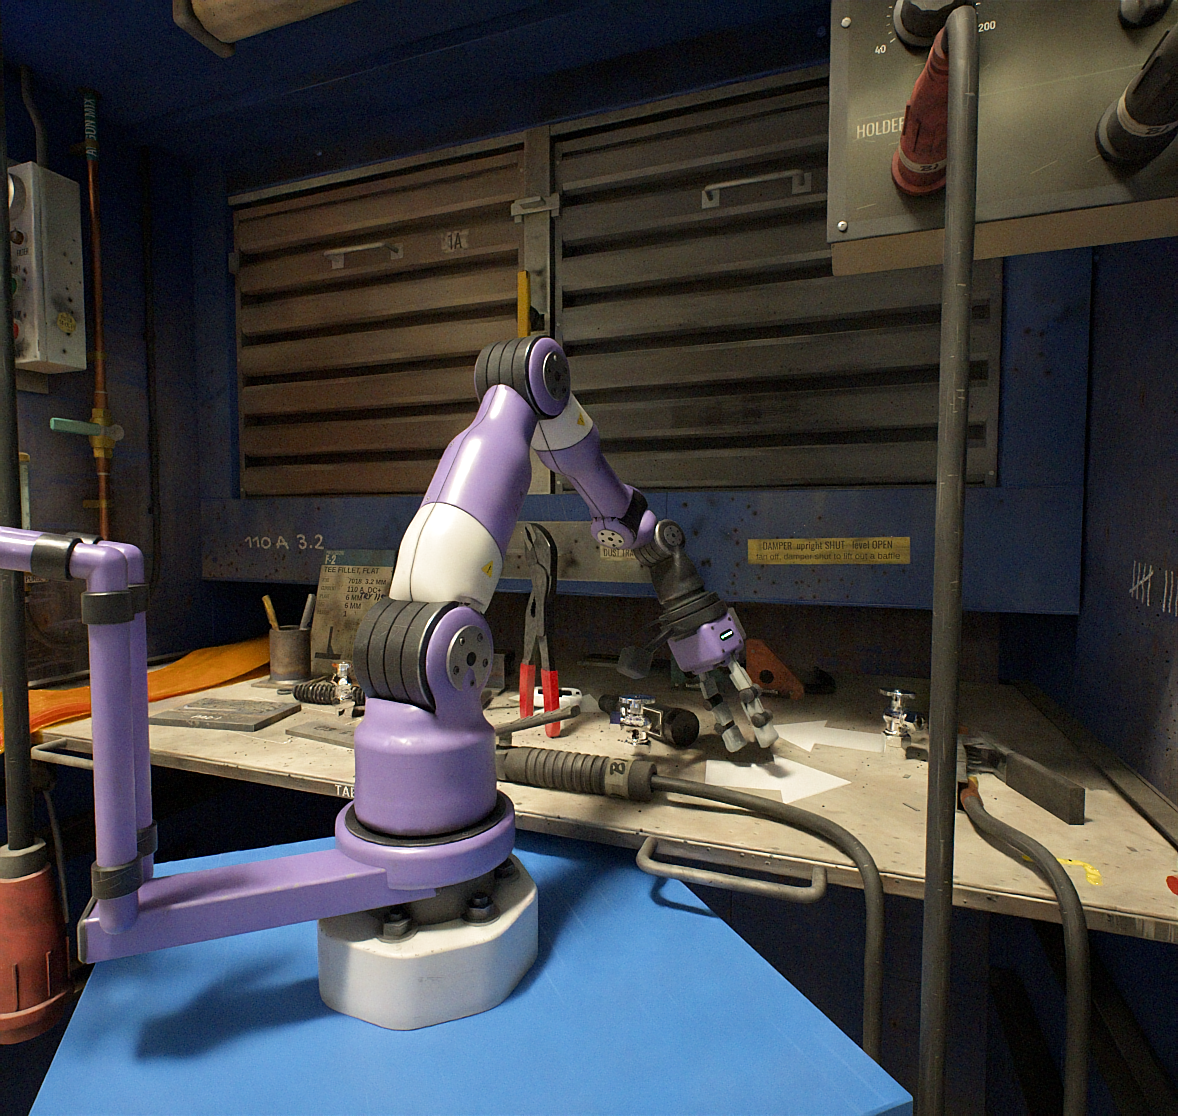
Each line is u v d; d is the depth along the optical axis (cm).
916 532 89.3
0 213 64.3
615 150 102.8
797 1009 43.1
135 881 36.9
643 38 97.2
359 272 120.5
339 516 122.1
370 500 119.6
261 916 40.1
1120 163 46.9
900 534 90.0
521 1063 38.8
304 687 98.0
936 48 38.2
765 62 93.1
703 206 98.5
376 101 111.8
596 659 123.7
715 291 98.9
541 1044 40.2
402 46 98.2
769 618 142.0
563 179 105.9
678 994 44.5
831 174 53.5
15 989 65.2
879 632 134.7
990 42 49.3
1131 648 69.9
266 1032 41.2
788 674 100.4
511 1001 43.8
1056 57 48.0
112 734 36.1
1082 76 47.5
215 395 131.1
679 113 103.6
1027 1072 94.3
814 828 56.2
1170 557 62.0
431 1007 41.6
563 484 108.5
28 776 67.4
